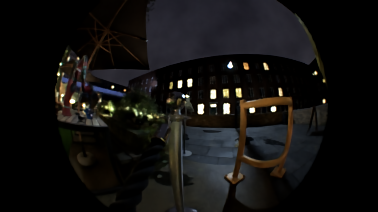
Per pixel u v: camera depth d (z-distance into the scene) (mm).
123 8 307
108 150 403
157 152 124
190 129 4872
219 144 2252
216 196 467
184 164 1227
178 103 281
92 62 944
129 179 51
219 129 4762
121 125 1019
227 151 1701
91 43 463
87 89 491
